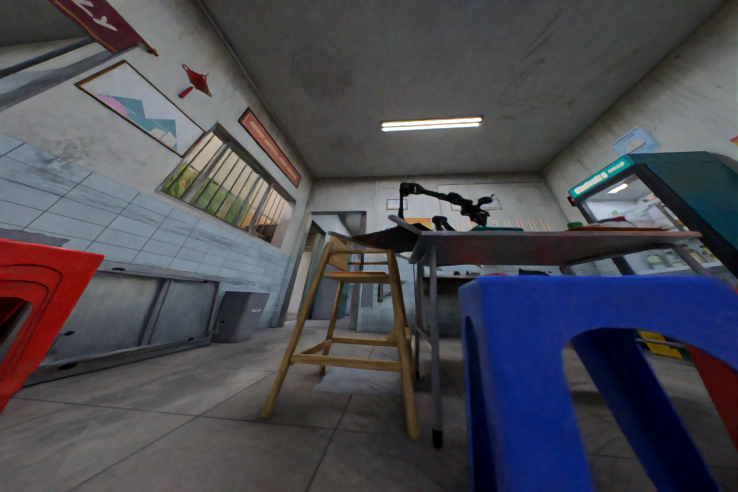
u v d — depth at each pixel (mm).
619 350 394
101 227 993
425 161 3133
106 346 912
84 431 487
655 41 1648
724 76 1440
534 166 3165
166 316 1181
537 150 2839
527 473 180
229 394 695
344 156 3081
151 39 1205
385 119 2433
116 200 1048
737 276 1054
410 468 410
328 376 888
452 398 719
